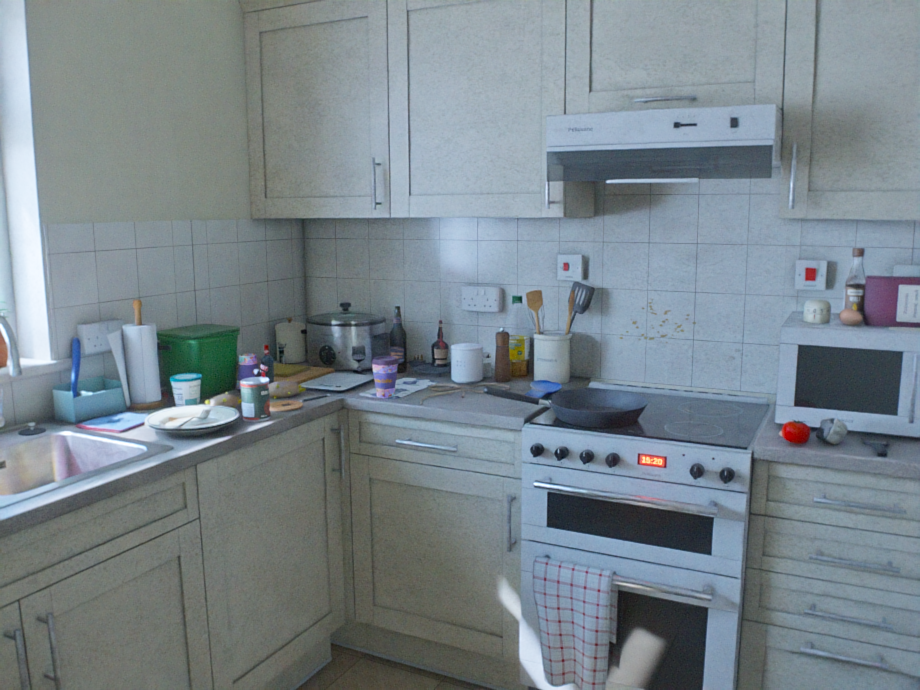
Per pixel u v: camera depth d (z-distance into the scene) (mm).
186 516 1957
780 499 1968
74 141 2248
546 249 2738
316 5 2660
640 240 2589
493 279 2845
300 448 2359
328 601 2539
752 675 2058
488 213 2495
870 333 1958
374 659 2676
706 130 2021
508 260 2808
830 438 1929
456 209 2543
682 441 2034
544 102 2359
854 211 2032
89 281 2323
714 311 2517
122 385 2297
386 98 2594
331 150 2729
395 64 2561
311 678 2564
